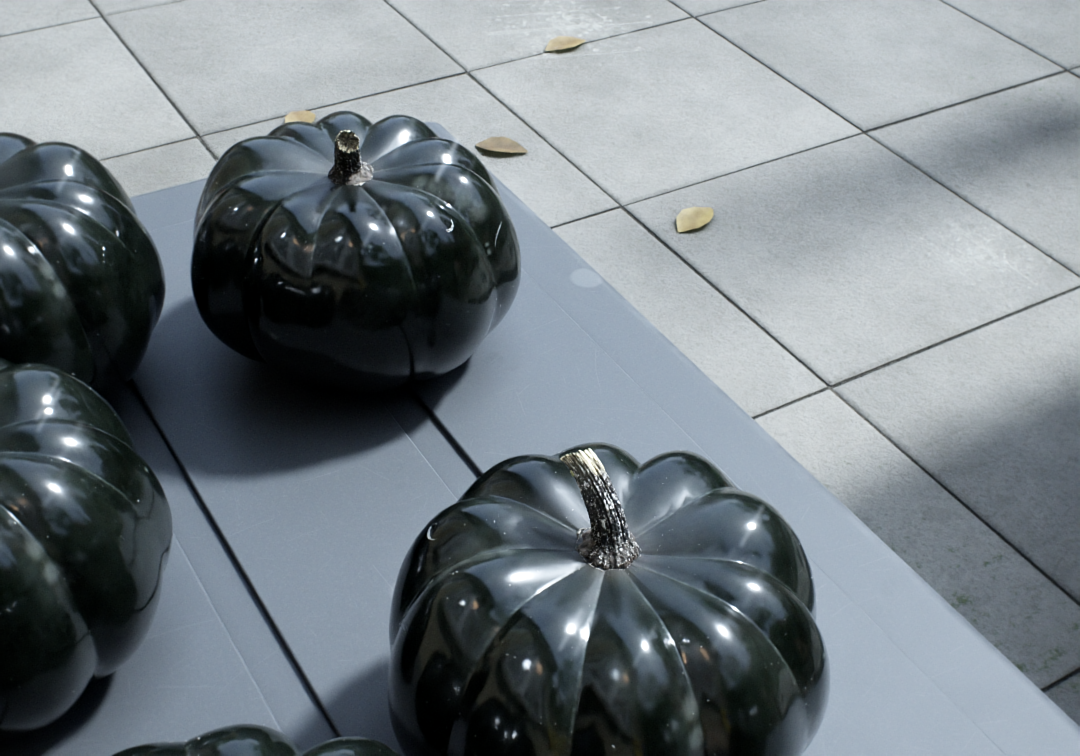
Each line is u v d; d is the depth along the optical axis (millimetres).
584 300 559
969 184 1790
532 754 317
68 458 365
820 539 462
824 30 2118
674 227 1682
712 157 1813
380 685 405
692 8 2158
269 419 492
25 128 1796
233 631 421
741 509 351
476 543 343
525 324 541
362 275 447
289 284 450
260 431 487
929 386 1469
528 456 367
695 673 321
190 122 1827
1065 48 2106
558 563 339
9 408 371
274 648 417
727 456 491
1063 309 1587
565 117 1878
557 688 316
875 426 1420
